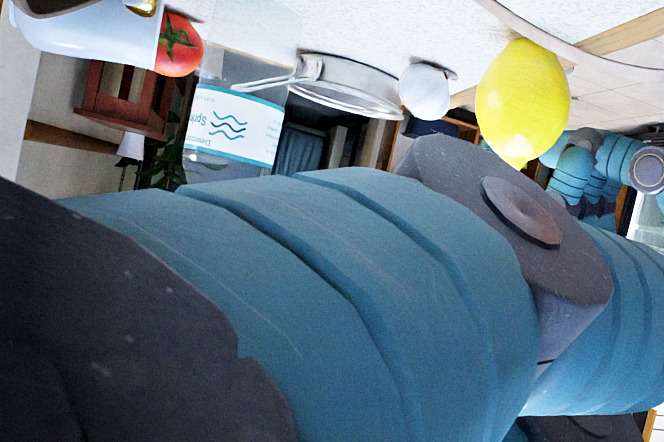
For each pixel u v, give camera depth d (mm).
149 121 2845
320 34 561
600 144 485
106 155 3687
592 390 76
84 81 2799
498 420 50
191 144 488
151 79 2695
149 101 2703
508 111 414
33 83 2122
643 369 80
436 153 64
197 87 492
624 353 76
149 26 527
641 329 78
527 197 70
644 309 80
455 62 547
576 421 111
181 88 7305
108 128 3573
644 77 273
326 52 625
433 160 62
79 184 3141
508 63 417
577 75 3246
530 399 73
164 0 573
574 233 73
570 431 109
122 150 3270
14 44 2090
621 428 121
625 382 80
